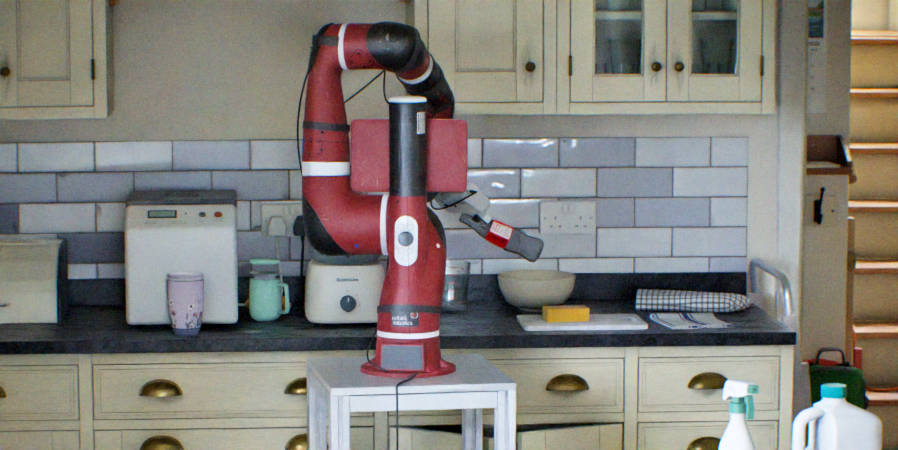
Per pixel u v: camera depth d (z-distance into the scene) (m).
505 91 6.139
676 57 6.150
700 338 5.966
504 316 6.250
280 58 6.422
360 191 5.497
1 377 5.911
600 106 6.159
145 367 5.928
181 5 6.384
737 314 6.275
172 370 5.931
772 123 6.526
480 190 5.857
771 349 6.009
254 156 6.452
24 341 5.871
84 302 6.473
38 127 6.413
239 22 6.400
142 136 6.433
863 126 9.078
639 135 6.510
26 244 6.289
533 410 6.001
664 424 6.026
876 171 8.880
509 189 6.506
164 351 5.894
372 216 5.502
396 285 5.452
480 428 5.752
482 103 6.140
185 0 6.382
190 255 6.014
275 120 6.447
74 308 6.424
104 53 6.064
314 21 6.411
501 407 5.365
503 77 6.133
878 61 9.268
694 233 6.554
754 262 6.459
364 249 5.535
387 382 5.371
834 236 7.806
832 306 7.843
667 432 6.030
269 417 5.967
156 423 5.950
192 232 6.005
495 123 6.483
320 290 6.055
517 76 6.134
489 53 6.129
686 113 6.174
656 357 6.002
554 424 6.610
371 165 5.480
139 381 5.932
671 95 6.164
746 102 6.179
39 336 5.945
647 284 6.554
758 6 6.140
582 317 6.075
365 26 5.489
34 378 5.916
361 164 5.482
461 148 5.453
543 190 6.512
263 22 6.404
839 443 4.590
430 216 5.519
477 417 5.747
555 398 5.999
